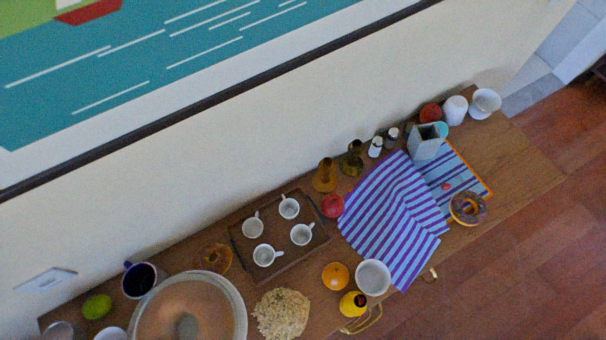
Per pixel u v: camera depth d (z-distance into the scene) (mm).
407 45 755
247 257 950
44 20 327
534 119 2105
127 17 366
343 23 557
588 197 1893
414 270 937
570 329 1620
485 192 1031
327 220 1000
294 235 961
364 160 1081
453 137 1116
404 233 965
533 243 1788
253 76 545
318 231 980
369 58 717
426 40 781
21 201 528
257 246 962
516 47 1138
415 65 855
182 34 417
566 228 1821
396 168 1058
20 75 356
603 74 2076
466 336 1607
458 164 1070
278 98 662
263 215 1000
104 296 878
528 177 1056
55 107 408
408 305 1664
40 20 325
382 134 1121
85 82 402
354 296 727
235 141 707
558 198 1891
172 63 444
